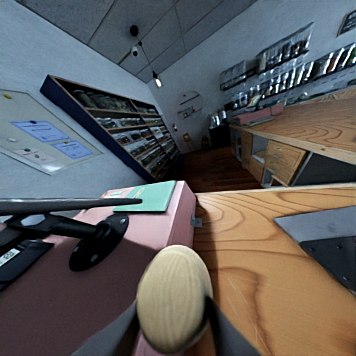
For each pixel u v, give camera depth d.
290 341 0.120
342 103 0.755
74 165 0.833
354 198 0.220
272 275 0.167
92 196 0.907
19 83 0.692
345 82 2.027
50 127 0.767
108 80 1.444
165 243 0.160
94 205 0.114
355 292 0.127
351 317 0.119
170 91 2.658
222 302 0.161
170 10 1.239
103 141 1.069
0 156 0.563
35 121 0.694
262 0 1.553
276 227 0.223
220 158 2.504
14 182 0.581
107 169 1.096
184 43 1.820
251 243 0.214
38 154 0.680
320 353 0.109
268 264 0.179
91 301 0.127
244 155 1.407
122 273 0.144
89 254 0.184
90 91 0.972
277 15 1.623
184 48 1.945
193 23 1.525
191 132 3.450
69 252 0.218
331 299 0.133
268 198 0.290
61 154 0.785
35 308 0.143
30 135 0.671
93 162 0.987
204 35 1.827
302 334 0.121
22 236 0.616
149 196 0.294
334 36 1.674
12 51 0.701
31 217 0.134
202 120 3.081
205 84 2.427
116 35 1.280
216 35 1.869
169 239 0.168
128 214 0.266
